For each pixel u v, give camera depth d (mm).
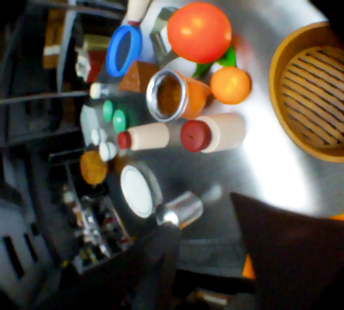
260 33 160
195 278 1671
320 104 125
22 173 5343
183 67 287
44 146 3620
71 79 3651
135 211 541
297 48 115
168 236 65
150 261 50
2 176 3368
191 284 1762
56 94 626
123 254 50
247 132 227
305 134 150
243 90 182
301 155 167
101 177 626
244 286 1112
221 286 1348
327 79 109
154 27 281
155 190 446
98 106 662
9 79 2889
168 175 391
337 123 113
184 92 189
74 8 295
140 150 461
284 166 190
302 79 134
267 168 212
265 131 204
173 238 67
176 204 297
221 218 296
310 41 98
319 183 149
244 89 181
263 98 194
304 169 166
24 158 5576
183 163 346
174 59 294
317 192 152
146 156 444
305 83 133
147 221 526
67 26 399
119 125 515
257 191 231
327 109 120
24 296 1850
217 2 184
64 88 3587
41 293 2331
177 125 336
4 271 1673
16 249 2757
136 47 358
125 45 411
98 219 3895
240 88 180
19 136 2815
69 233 5772
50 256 4755
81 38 688
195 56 185
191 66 273
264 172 217
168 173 389
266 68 175
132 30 334
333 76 107
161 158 397
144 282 51
